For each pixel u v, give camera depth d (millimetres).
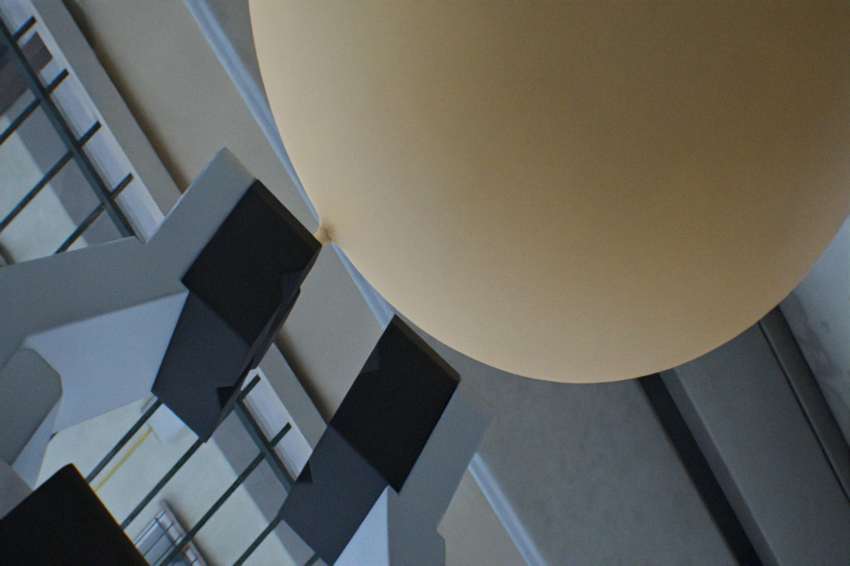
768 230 171
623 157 160
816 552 350
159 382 154
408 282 183
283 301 153
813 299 314
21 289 132
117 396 151
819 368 332
